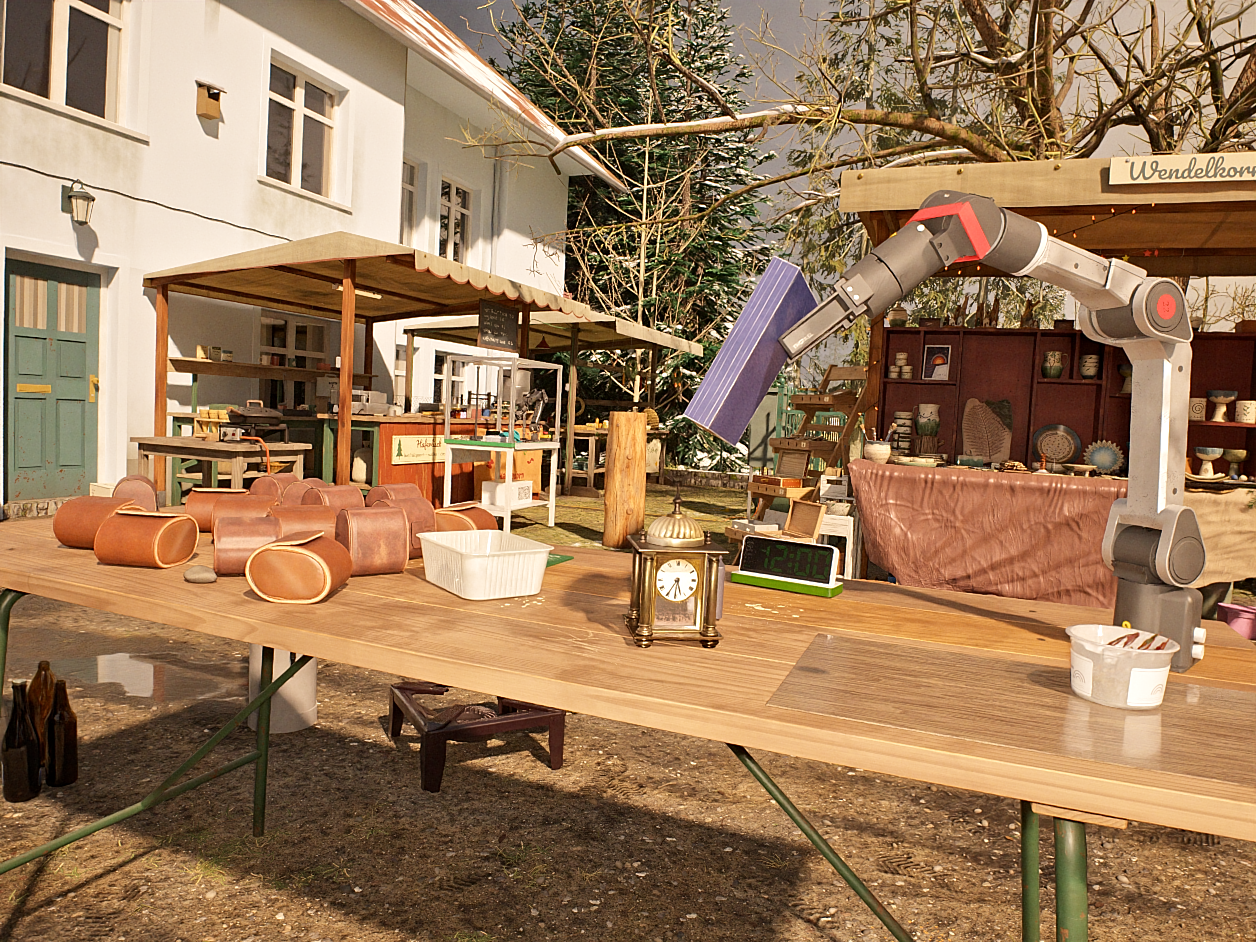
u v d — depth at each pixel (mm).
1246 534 3436
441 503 6922
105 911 1529
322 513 1291
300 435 8719
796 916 1652
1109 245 4633
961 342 4413
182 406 7348
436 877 1728
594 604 1083
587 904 1661
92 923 1490
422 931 1542
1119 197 3151
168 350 7172
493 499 6590
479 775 2231
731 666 840
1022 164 3293
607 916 1624
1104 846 1973
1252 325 3916
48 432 6381
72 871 1650
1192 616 890
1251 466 3983
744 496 10848
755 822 2044
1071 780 606
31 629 3298
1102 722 712
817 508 4136
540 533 6656
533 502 6893
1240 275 4505
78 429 6614
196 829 1855
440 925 1564
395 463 6297
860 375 4741
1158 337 873
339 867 1742
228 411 4652
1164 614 906
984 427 4498
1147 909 1709
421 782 2132
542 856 1836
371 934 1523
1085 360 4208
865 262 830
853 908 1687
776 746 692
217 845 1794
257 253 6294
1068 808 634
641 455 6171
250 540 1115
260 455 4925
